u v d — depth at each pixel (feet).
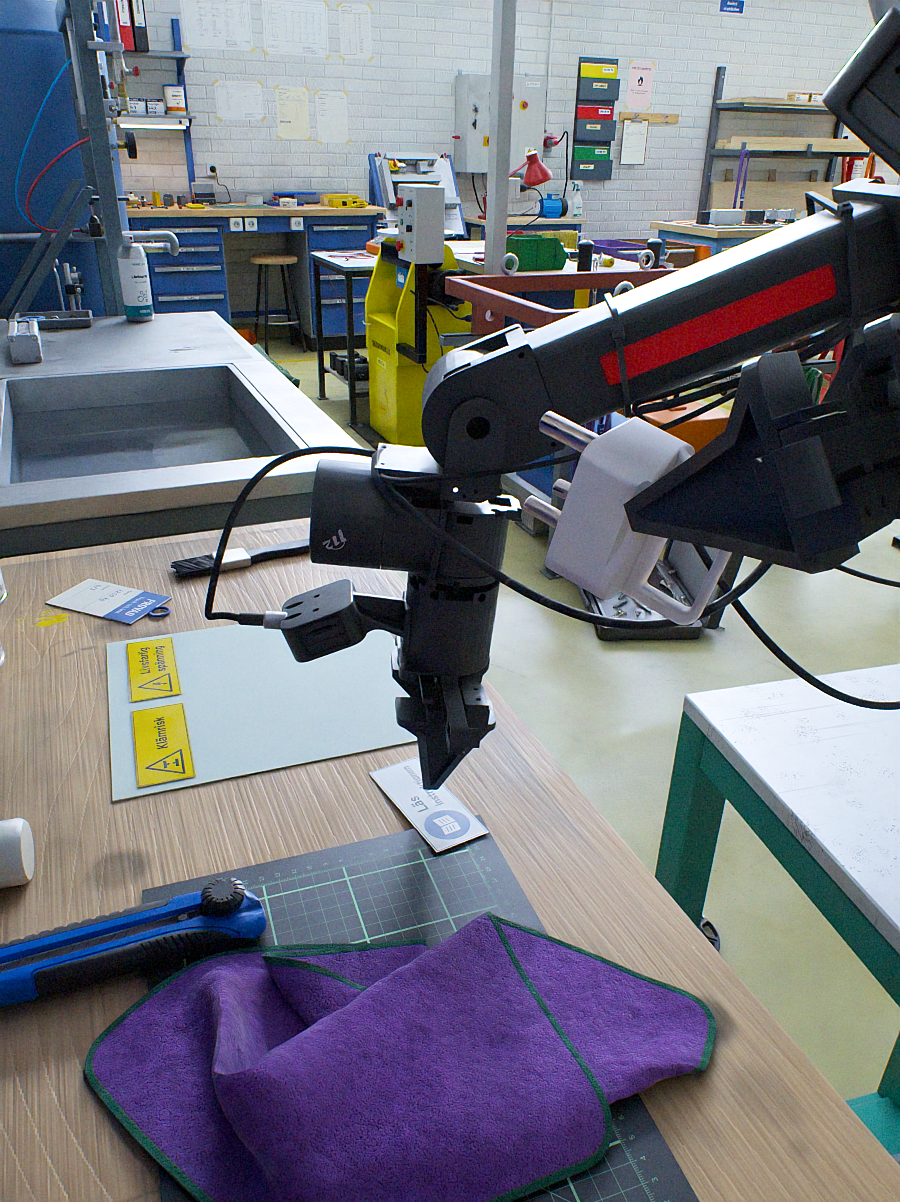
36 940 1.589
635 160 22.789
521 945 1.650
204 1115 1.352
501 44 10.809
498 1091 1.356
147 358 5.799
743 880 5.705
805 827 1.961
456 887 1.788
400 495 1.582
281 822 1.965
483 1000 1.527
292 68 19.016
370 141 20.251
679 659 8.166
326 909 1.730
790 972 5.072
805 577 9.792
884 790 2.075
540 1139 1.299
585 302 12.031
